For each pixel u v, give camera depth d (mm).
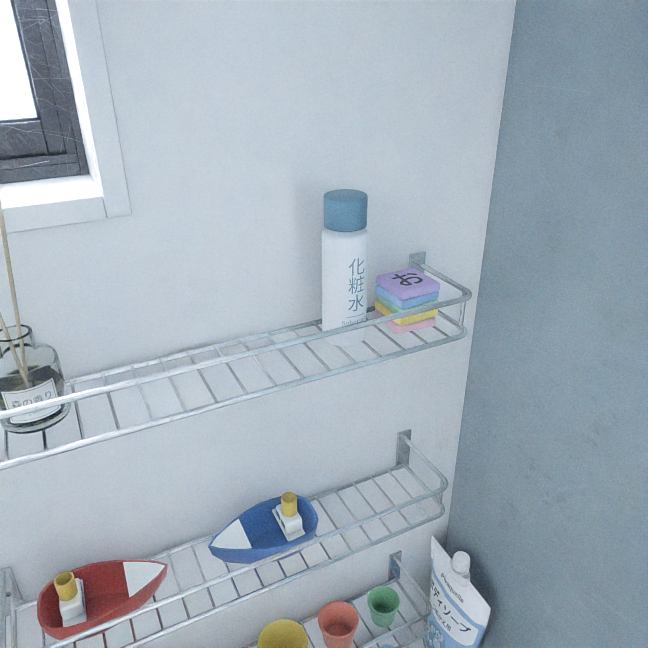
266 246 580
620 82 506
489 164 663
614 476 608
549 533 720
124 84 462
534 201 624
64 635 562
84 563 645
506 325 708
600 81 523
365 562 881
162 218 521
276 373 653
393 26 542
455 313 740
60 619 597
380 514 672
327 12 509
